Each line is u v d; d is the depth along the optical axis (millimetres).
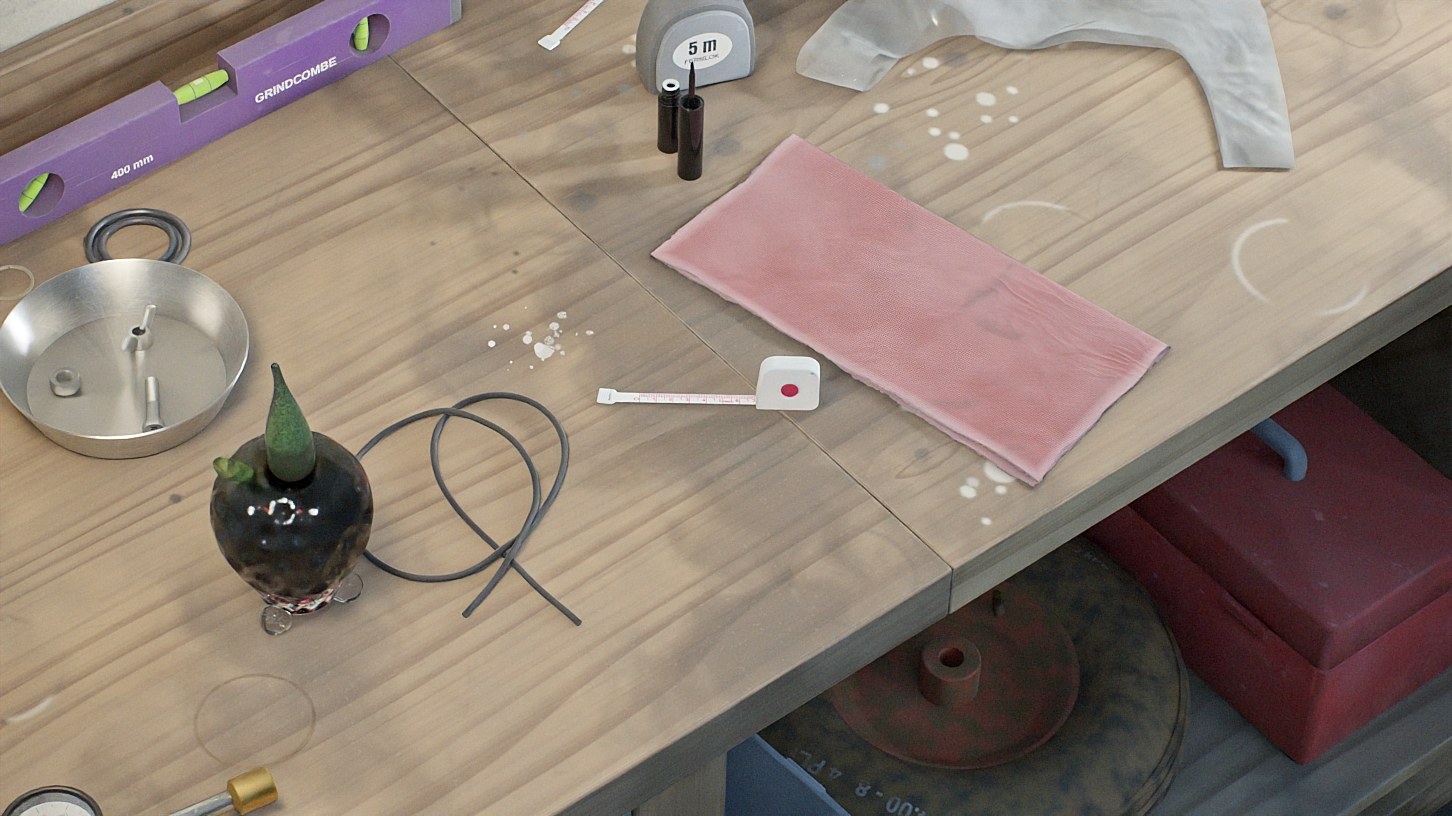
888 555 2005
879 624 1981
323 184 2215
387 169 2226
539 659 1946
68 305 2109
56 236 2177
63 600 1969
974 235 2194
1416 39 2336
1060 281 2166
